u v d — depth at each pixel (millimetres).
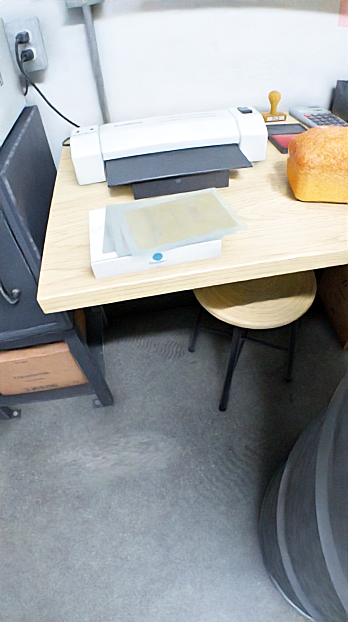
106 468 969
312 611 476
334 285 1181
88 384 1037
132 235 439
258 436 1002
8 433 1053
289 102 789
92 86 696
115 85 704
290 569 536
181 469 956
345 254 453
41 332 757
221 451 982
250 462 952
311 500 466
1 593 722
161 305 1322
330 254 448
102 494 918
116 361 1215
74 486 936
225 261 443
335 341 1197
